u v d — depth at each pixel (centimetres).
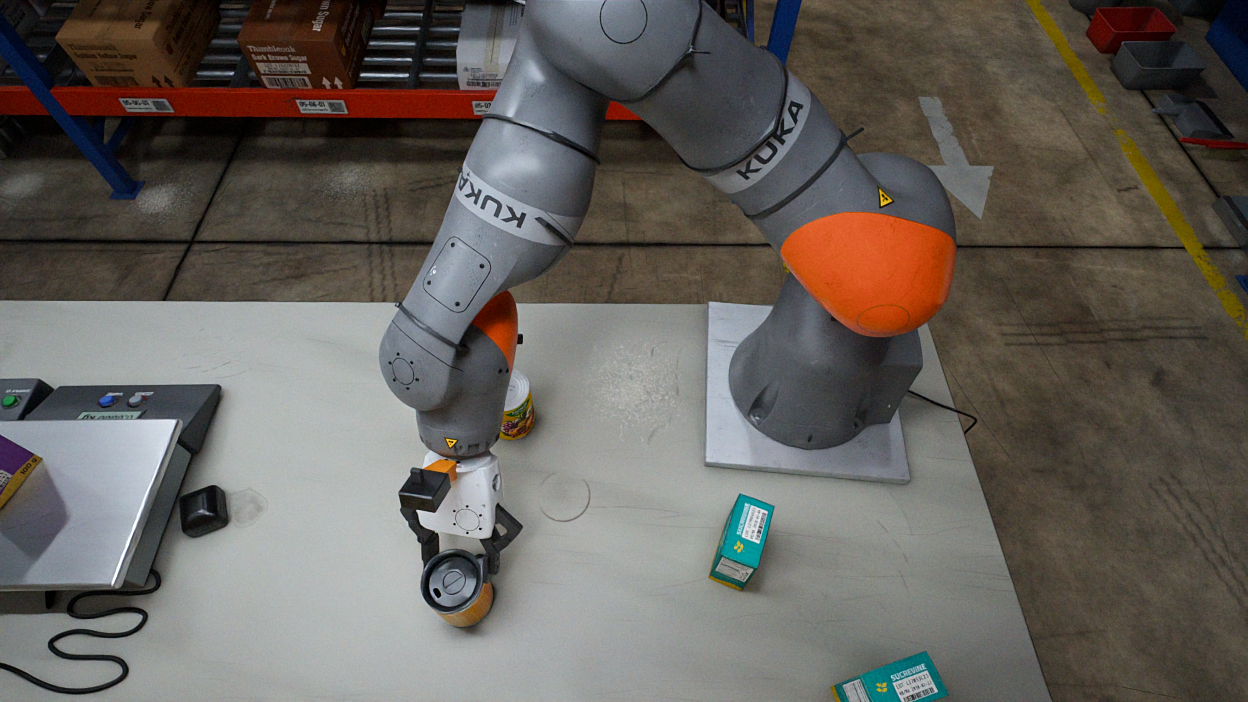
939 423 107.6
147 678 85.7
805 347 90.3
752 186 67.5
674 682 86.1
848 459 101.9
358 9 222.3
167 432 94.4
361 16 225.1
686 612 91.0
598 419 107.3
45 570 83.6
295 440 104.7
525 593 92.1
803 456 102.1
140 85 215.9
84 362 112.3
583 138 65.3
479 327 71.6
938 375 112.7
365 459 103.0
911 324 72.6
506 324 74.5
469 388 71.8
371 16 234.8
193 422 100.7
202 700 84.4
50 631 88.7
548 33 55.2
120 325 116.6
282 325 117.0
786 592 92.6
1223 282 234.7
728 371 110.5
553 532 97.0
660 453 104.1
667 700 85.0
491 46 212.6
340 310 119.0
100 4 209.1
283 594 91.7
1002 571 94.5
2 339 114.7
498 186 62.4
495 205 63.1
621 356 114.1
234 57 228.1
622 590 92.5
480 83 215.2
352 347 114.6
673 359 113.9
